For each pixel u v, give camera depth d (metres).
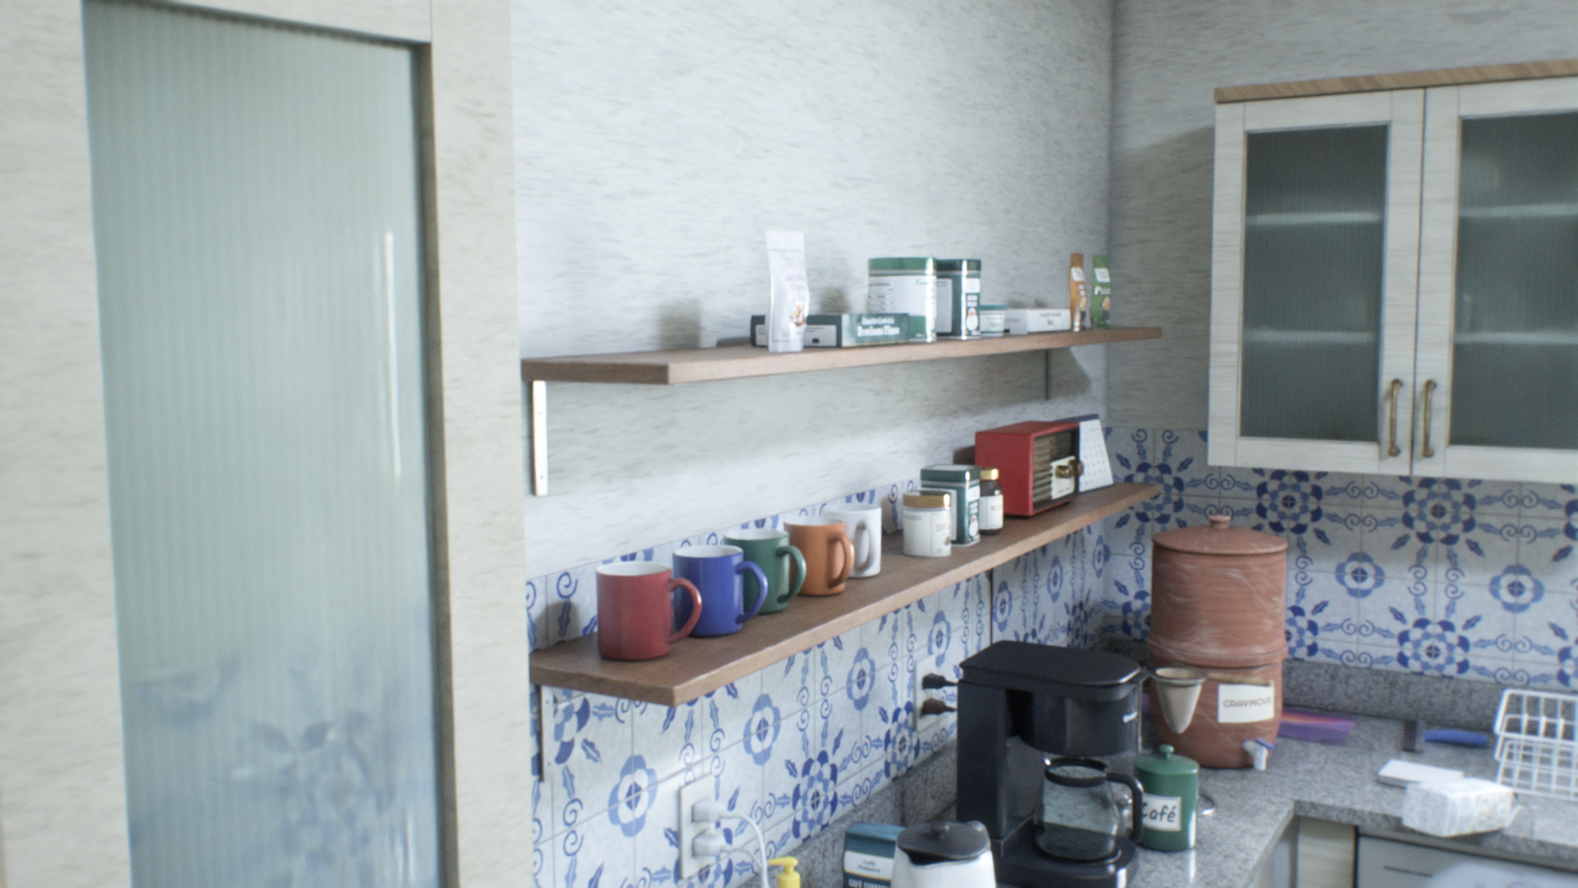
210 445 1.074
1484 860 2.383
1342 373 2.679
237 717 1.104
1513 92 2.480
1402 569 2.952
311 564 1.252
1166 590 2.674
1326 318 2.681
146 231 1.023
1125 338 2.603
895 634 2.308
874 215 2.176
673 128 1.703
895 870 1.751
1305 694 3.056
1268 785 2.569
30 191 0.942
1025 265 2.747
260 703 1.114
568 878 1.590
